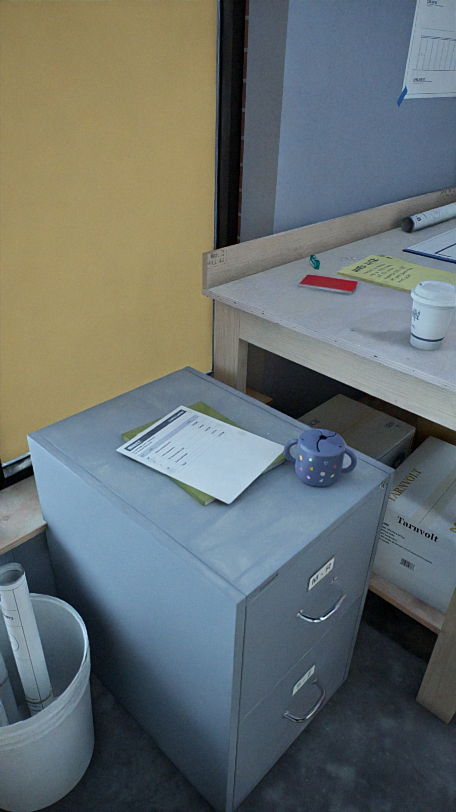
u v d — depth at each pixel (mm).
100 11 1182
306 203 1648
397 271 1567
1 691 1208
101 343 1524
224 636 911
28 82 1133
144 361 1668
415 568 1416
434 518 1371
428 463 1560
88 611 1345
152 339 1657
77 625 1239
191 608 958
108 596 1214
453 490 1464
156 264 1556
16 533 1290
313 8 1374
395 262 1638
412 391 1134
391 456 1654
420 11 1688
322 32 1427
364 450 1603
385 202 1968
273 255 1561
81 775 1281
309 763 1327
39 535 1387
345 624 1305
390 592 1464
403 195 2040
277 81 1407
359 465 1149
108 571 1161
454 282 1502
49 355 1419
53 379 1456
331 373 1264
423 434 1745
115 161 1342
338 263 1639
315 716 1423
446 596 1385
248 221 1638
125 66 1269
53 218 1284
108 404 1320
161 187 1468
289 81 1410
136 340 1613
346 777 1304
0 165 1156
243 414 1300
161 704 1229
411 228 1988
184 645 1032
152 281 1569
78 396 1538
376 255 1718
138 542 1009
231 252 1433
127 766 1310
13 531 1295
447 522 1361
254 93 1466
